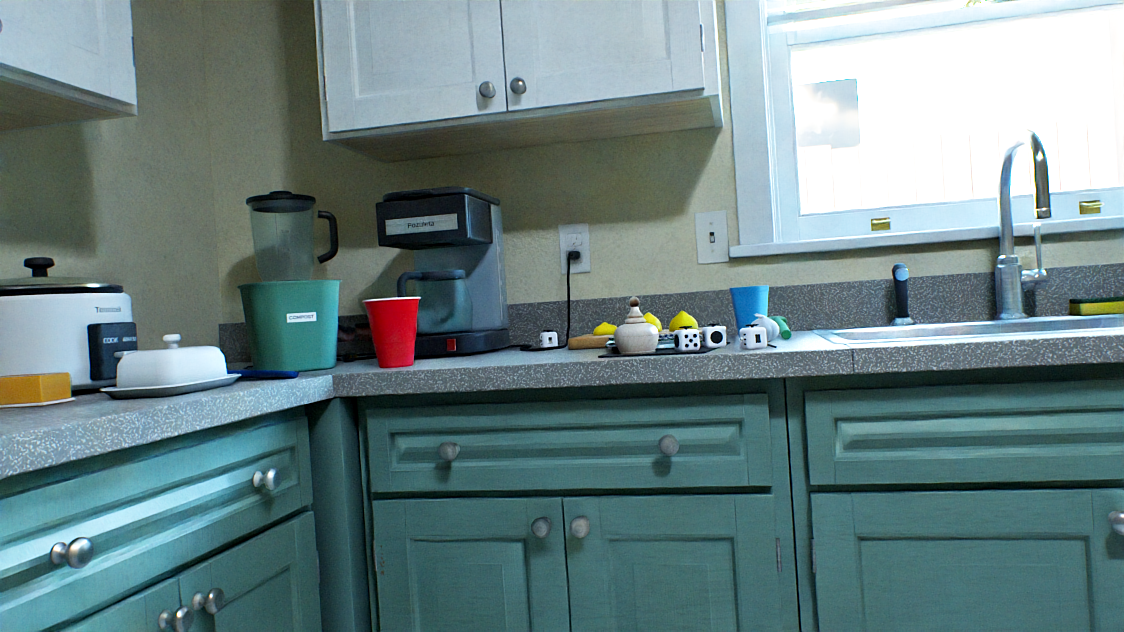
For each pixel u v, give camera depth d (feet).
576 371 4.121
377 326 4.570
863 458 3.952
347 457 4.456
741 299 5.086
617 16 5.082
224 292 6.882
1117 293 5.405
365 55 5.454
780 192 6.135
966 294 5.600
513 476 4.322
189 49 6.696
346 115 5.475
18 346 3.850
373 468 4.489
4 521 2.569
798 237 6.115
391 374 4.332
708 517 4.110
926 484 3.948
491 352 5.672
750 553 4.070
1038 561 3.802
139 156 6.060
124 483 3.064
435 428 4.410
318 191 6.682
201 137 6.776
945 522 3.876
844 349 3.848
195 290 6.582
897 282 5.457
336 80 5.485
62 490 2.790
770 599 4.053
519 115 5.287
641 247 6.133
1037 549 3.811
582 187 6.219
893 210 5.969
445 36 5.321
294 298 4.737
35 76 3.956
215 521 3.561
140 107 6.102
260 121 6.780
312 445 4.445
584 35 5.128
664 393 4.207
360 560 4.527
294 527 4.161
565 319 6.197
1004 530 3.822
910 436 3.905
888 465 3.925
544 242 6.290
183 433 3.229
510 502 4.328
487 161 6.374
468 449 4.375
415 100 5.370
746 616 4.080
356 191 6.611
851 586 3.971
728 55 5.919
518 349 5.857
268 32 6.749
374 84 5.447
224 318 6.887
